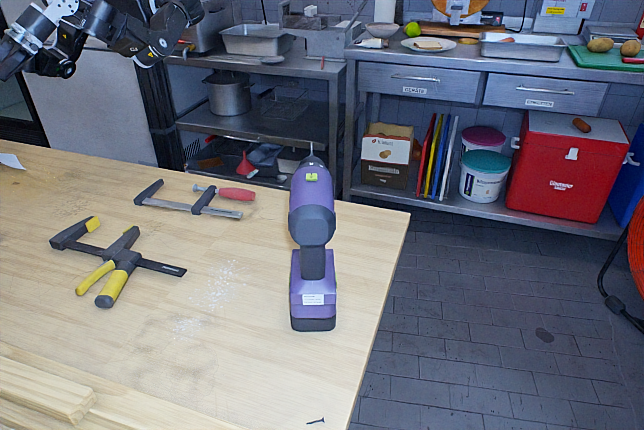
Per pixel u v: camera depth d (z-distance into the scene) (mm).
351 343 686
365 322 722
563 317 1779
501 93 1733
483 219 2361
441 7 2010
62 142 2758
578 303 1843
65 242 877
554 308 1820
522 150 1922
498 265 2047
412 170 2407
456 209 2105
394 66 1814
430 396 1486
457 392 1498
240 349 677
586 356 1620
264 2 2558
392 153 2133
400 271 2014
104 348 679
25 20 838
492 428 1392
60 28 1250
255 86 2875
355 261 851
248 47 2109
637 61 1584
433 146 1983
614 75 1570
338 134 2136
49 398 549
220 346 682
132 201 1034
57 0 845
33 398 550
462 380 1537
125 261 814
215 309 747
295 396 610
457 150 2656
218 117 2424
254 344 685
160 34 1027
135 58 1043
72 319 729
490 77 1715
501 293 1894
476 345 1663
